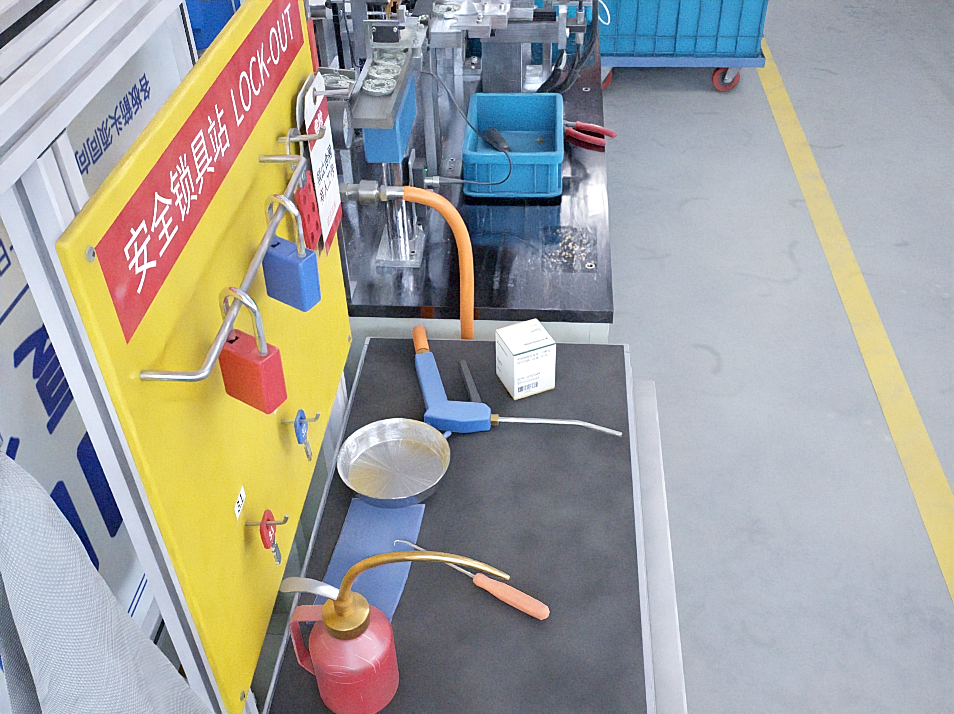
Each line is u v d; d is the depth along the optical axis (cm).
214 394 62.5
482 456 97.7
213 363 51.9
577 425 99.6
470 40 186.4
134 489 57.1
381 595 84.3
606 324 118.5
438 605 83.6
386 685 74.5
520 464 96.7
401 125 111.4
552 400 104.1
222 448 64.3
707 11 327.4
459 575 86.1
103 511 80.3
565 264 124.7
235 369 59.3
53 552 35.2
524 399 104.3
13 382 66.3
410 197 103.5
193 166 57.7
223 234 63.3
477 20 122.2
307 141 81.2
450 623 82.1
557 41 146.5
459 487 94.4
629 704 75.8
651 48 337.1
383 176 120.4
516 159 133.4
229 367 59.5
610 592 84.2
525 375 102.5
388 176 119.7
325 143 84.7
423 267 124.9
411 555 65.7
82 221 44.7
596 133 153.9
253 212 69.4
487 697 76.6
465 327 114.6
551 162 133.3
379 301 119.3
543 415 102.3
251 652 72.1
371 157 112.2
